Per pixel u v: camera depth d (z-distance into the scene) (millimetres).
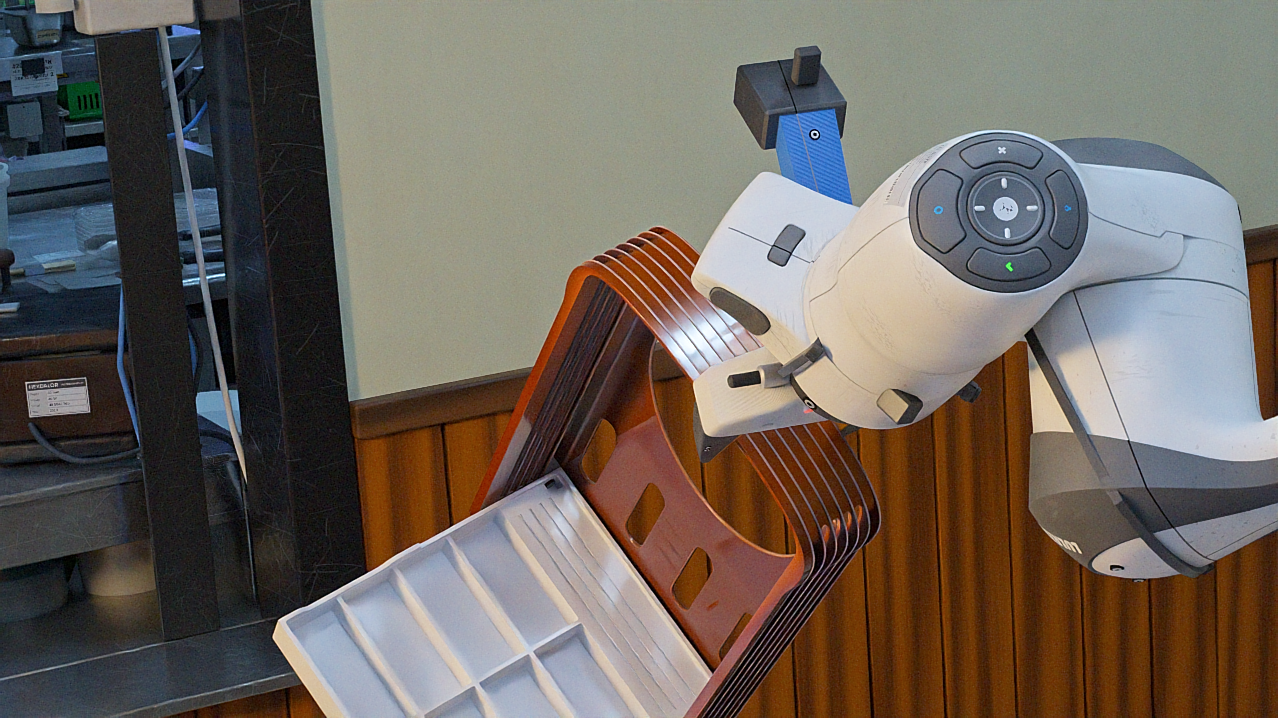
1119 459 1149
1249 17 3137
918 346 1170
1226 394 1162
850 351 1218
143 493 2786
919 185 1135
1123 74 3068
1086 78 3045
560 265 2780
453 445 2745
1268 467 1135
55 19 4869
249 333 2696
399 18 2652
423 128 2684
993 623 3101
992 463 3061
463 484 2758
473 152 2713
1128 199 1161
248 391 2727
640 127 2795
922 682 3068
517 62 2718
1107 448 1152
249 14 2568
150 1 2642
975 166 1131
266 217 2611
